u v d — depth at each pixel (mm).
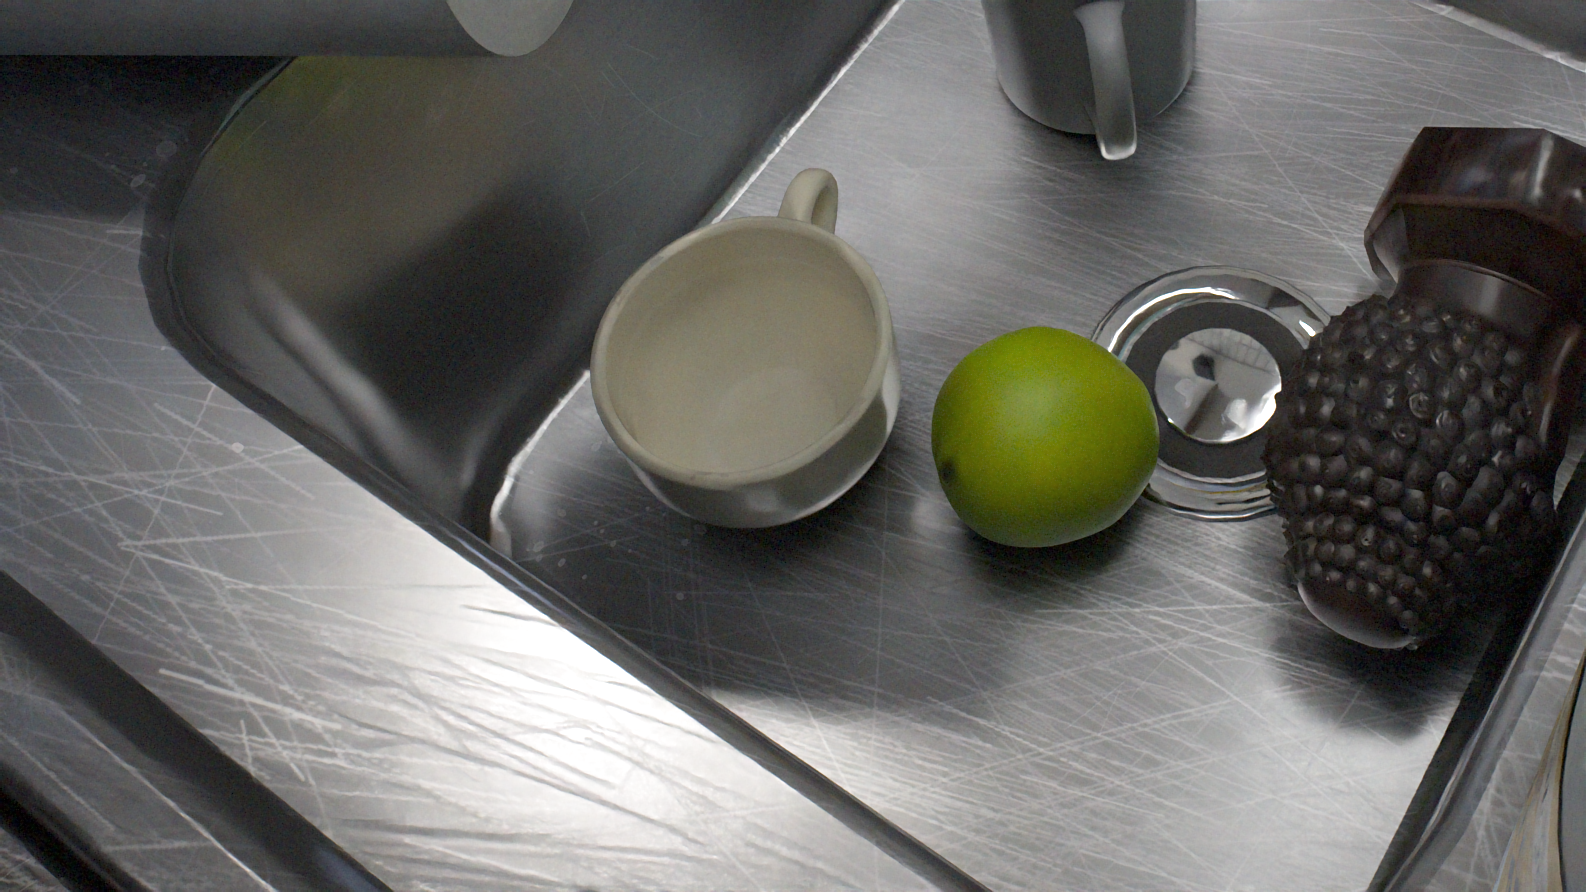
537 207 607
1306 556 527
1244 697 558
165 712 382
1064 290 654
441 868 358
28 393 435
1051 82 669
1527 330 549
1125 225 668
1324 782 541
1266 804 539
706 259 617
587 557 608
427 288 575
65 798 365
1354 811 535
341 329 542
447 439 600
